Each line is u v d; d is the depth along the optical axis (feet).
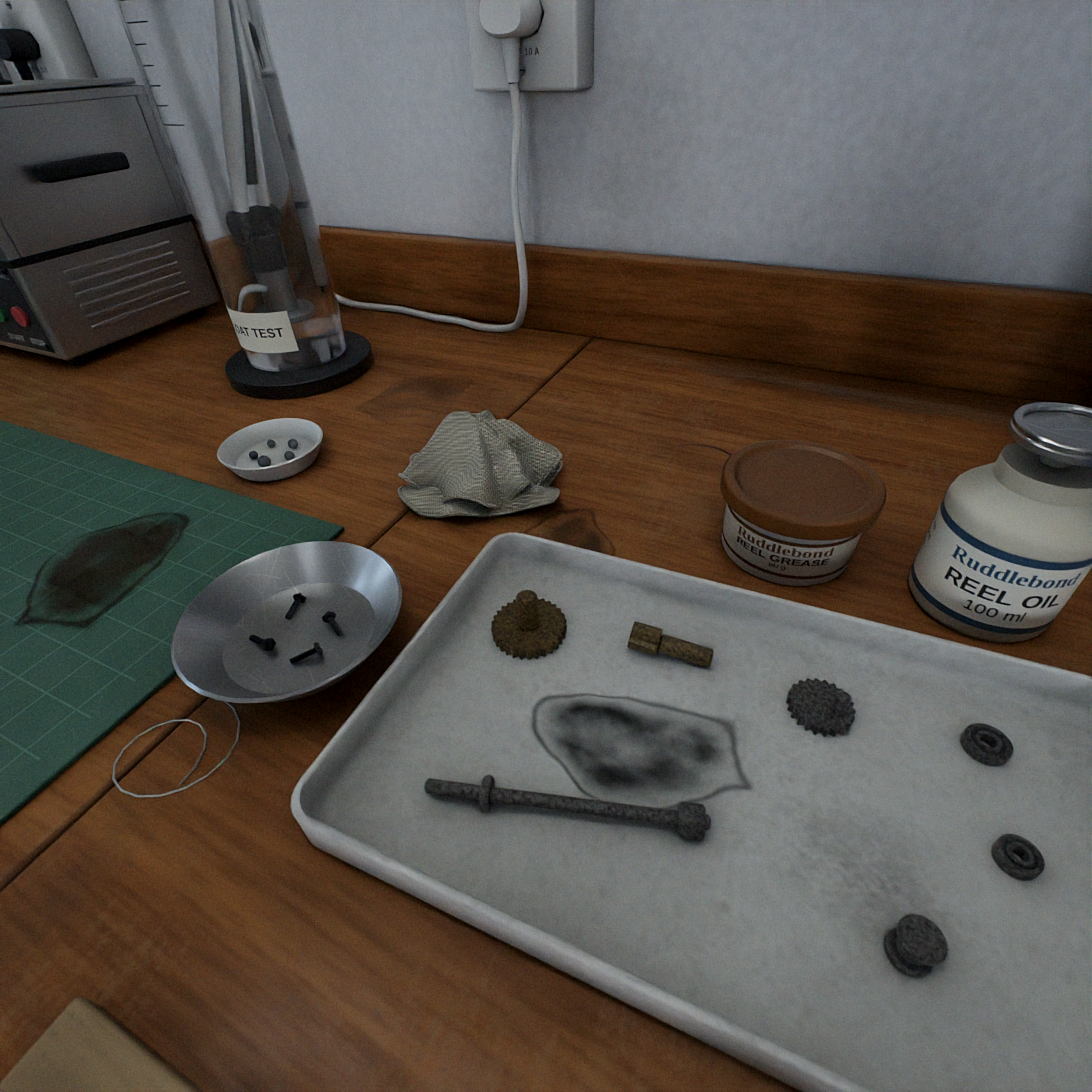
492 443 1.101
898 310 1.390
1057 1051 0.504
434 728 0.764
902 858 0.625
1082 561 0.747
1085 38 1.076
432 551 1.050
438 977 0.571
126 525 1.124
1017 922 0.577
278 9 1.661
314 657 0.834
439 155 1.707
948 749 0.717
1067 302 1.251
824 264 1.457
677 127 1.422
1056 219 1.232
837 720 0.737
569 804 0.654
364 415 1.446
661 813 0.642
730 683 0.800
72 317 1.665
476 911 0.551
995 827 0.646
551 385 1.535
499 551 0.974
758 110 1.337
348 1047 0.533
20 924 0.619
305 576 0.944
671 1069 0.514
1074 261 1.258
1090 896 0.592
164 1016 0.555
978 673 0.771
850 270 1.441
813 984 0.546
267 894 0.632
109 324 1.750
